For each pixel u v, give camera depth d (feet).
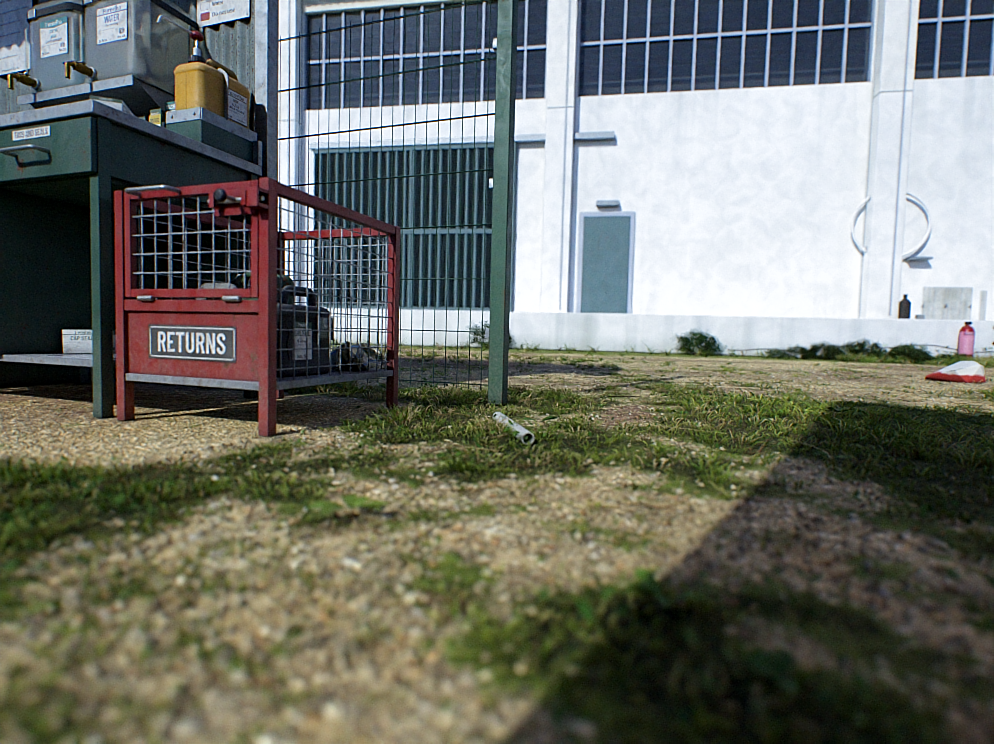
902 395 9.216
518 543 2.245
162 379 4.724
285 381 4.527
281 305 4.491
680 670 1.327
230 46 6.918
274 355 4.373
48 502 2.400
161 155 5.468
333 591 1.802
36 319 5.770
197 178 5.871
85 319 6.235
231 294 4.416
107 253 4.971
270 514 2.497
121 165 5.095
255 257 4.317
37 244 5.749
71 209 6.046
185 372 4.665
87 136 4.815
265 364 4.321
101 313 4.944
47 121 5.016
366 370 5.989
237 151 6.374
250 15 6.766
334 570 1.961
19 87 8.243
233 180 6.325
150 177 5.369
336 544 2.183
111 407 5.066
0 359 5.507
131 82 6.219
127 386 4.897
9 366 7.194
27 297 5.684
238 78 6.840
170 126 6.048
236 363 4.471
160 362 4.760
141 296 4.711
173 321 4.687
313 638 1.525
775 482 3.315
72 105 4.844
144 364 4.826
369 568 1.983
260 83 6.731
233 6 6.796
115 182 5.125
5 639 1.483
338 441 4.226
